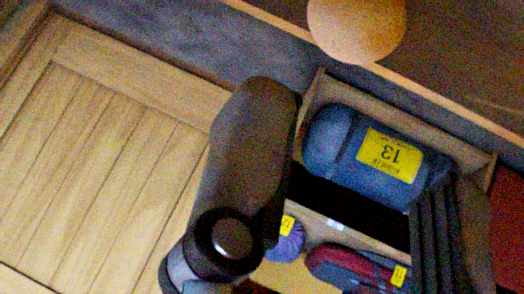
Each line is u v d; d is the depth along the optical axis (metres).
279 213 0.103
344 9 0.157
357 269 1.759
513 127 0.207
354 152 1.887
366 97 1.885
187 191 2.112
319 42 0.168
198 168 2.148
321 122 1.923
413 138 1.968
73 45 2.229
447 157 1.941
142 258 2.027
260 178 0.104
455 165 1.947
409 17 0.181
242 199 0.100
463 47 0.182
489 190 1.863
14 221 1.989
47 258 1.968
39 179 2.056
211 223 0.094
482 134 1.847
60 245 1.991
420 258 0.130
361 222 2.113
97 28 2.266
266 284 1.982
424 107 1.856
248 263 0.093
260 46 1.934
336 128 1.893
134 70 2.236
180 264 0.095
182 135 2.203
